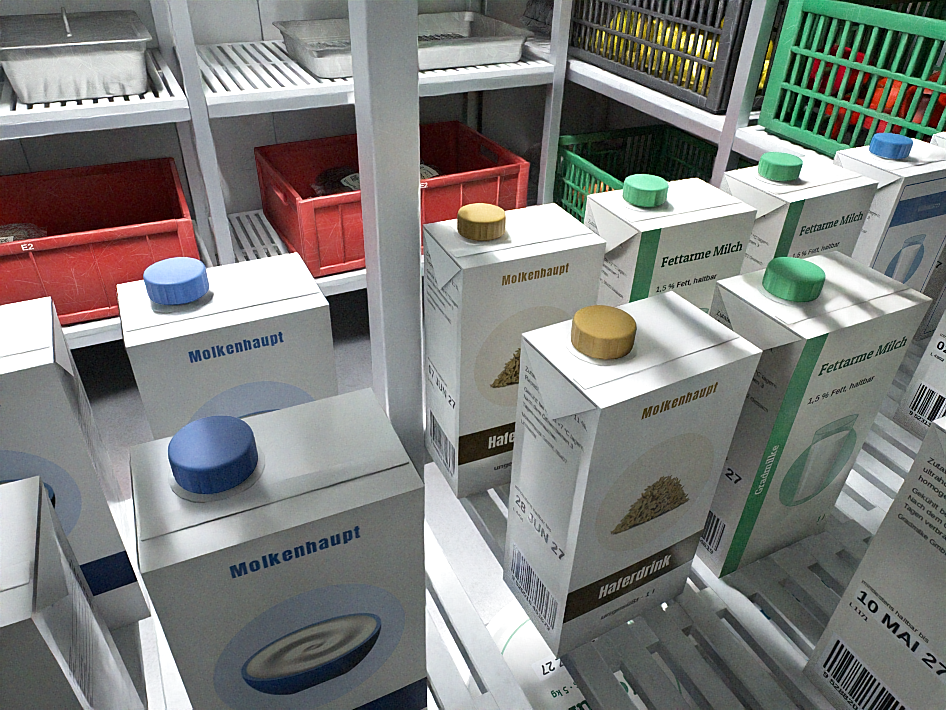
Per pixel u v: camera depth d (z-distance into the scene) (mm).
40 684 220
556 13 1558
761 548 448
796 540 468
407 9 368
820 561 457
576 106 2285
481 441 470
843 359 365
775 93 1179
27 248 1333
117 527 368
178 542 227
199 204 1855
